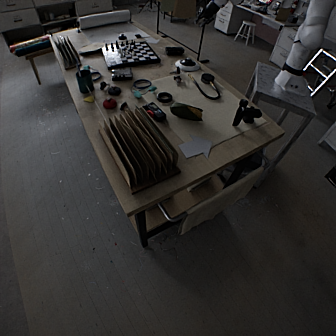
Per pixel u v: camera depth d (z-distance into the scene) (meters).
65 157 1.786
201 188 1.425
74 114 2.132
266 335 1.050
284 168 1.890
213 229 1.495
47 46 2.187
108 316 1.086
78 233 1.397
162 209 0.714
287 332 1.059
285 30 2.812
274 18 2.951
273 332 1.060
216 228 1.501
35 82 2.508
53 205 1.503
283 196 1.700
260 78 1.141
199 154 0.751
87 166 1.747
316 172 1.893
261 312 1.138
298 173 1.867
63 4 3.217
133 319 1.090
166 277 1.271
